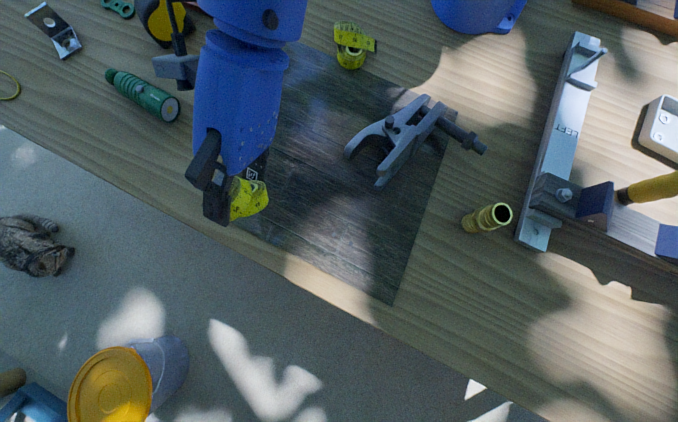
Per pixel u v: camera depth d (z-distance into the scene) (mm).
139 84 423
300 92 452
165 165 437
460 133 391
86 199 1271
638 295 384
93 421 839
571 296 386
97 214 1256
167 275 1198
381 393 1093
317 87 452
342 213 413
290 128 440
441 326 383
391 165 363
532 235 376
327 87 452
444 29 470
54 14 457
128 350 872
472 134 384
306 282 399
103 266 1212
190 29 470
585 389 365
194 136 245
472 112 441
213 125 232
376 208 413
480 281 393
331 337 1135
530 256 398
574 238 401
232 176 273
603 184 326
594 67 410
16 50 483
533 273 393
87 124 454
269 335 1143
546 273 393
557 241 401
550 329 379
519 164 423
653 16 444
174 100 433
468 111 441
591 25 464
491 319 383
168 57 258
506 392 366
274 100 276
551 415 360
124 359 869
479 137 433
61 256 1077
